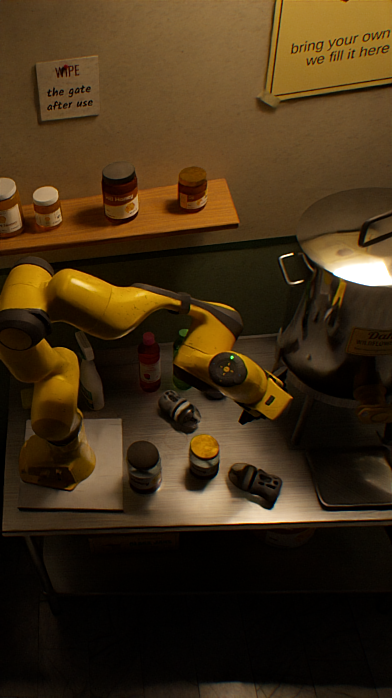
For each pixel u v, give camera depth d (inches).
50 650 84.92
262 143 54.27
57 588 81.82
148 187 58.34
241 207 59.38
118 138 54.75
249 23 46.95
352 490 60.77
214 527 61.60
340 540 78.66
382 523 58.83
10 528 65.54
